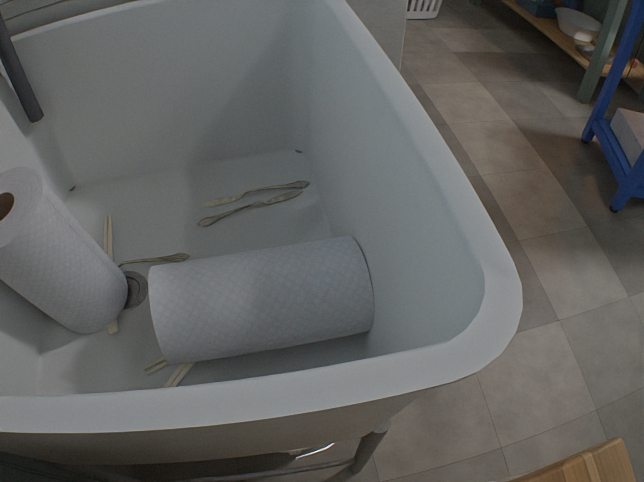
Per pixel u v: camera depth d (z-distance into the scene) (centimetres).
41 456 36.9
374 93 37.9
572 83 192.7
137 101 64.2
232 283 46.1
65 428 18.6
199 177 74.6
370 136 41.1
